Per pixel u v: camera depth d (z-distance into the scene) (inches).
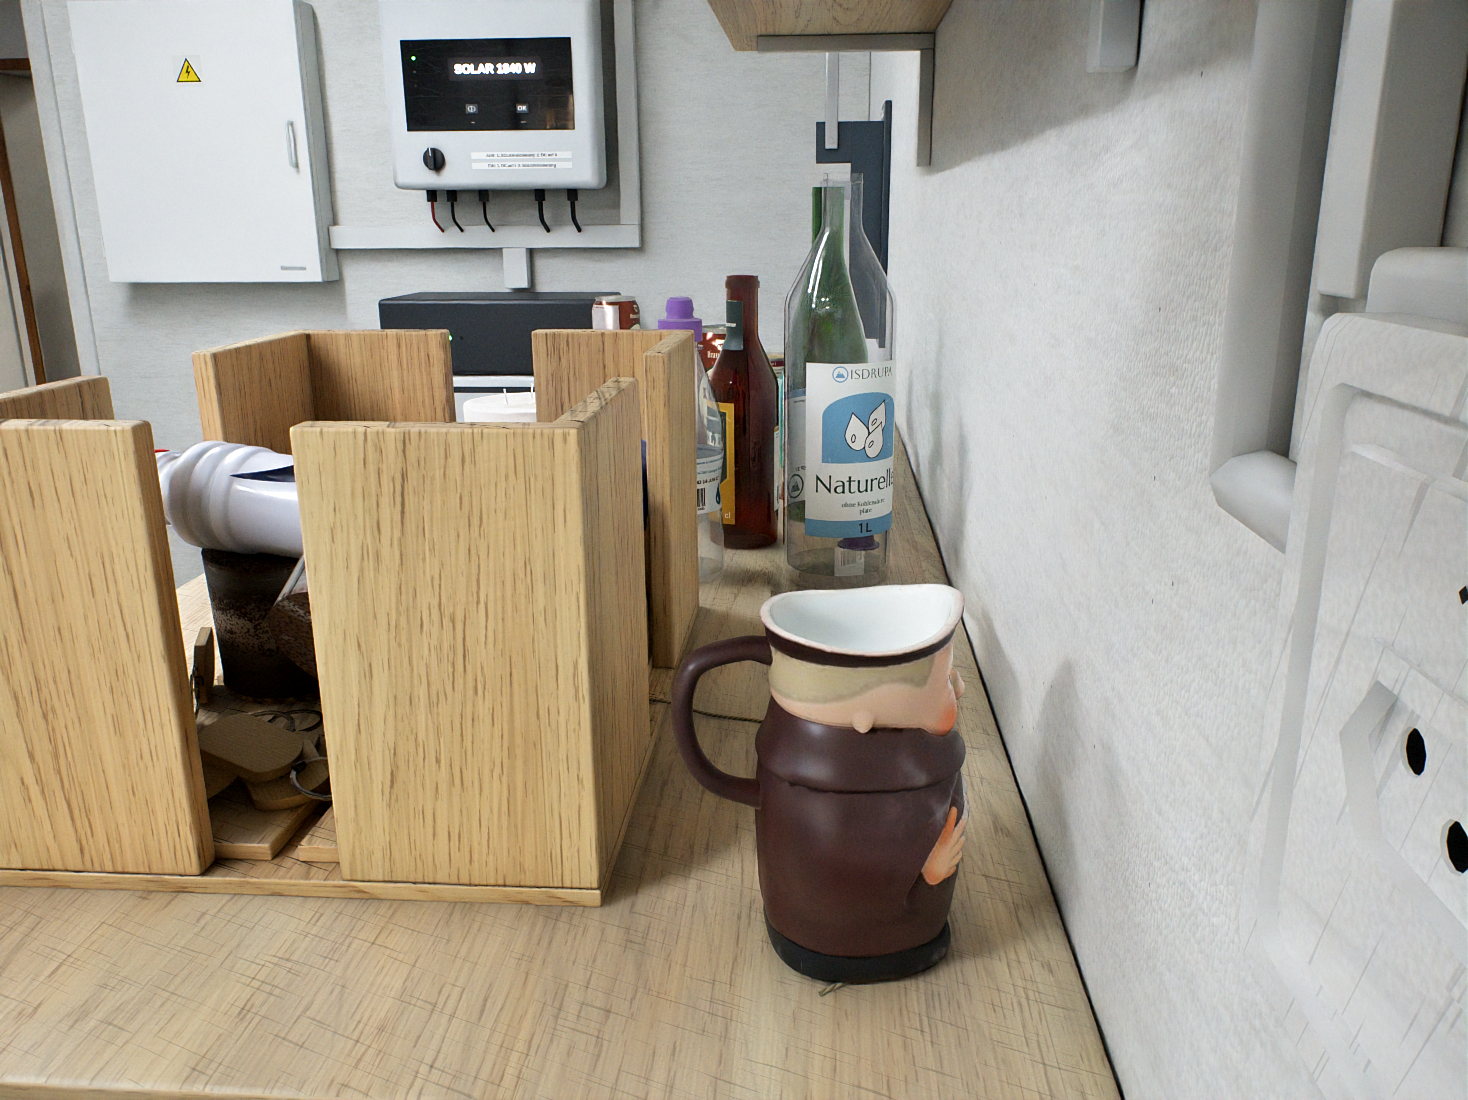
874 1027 15.86
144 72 109.84
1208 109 12.06
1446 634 4.10
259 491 23.24
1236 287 9.06
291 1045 15.59
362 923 18.28
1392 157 7.24
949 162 37.54
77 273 119.51
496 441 16.62
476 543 17.07
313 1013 16.22
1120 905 15.14
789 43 43.34
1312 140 8.55
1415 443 4.54
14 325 232.96
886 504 34.17
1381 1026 4.54
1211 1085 11.57
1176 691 12.88
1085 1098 14.56
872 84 103.81
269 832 19.78
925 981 16.81
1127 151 15.29
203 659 24.61
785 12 38.41
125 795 18.69
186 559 128.13
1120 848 15.18
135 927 18.21
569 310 105.79
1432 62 7.08
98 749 18.49
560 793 18.12
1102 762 16.20
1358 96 7.45
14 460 17.22
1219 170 11.69
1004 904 18.67
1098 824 16.39
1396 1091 4.41
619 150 111.20
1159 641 13.55
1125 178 15.37
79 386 21.59
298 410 30.59
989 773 23.05
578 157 106.17
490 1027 15.91
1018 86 24.12
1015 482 23.84
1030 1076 14.94
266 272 114.30
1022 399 23.13
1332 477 5.23
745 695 26.87
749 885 19.25
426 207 115.71
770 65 109.79
